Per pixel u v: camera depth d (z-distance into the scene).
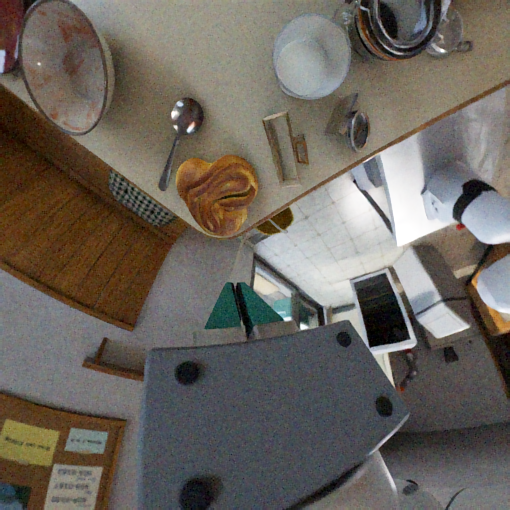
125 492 0.242
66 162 0.463
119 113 0.164
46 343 0.318
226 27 0.097
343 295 2.126
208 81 0.143
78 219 0.517
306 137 0.190
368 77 0.118
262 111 0.170
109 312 0.513
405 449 1.266
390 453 1.289
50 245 0.408
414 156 0.294
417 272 1.122
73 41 0.073
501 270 0.157
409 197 0.384
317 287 1.988
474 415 1.135
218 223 0.268
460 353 1.828
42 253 0.380
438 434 1.306
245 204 0.241
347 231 1.223
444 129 0.222
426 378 2.070
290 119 0.174
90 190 0.586
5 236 0.284
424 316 0.996
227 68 0.132
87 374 0.377
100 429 0.314
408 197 0.385
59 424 0.238
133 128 0.184
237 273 1.226
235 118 0.179
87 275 0.493
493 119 0.153
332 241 1.332
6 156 0.292
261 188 0.262
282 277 1.835
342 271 1.668
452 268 1.414
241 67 0.131
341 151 0.196
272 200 0.278
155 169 0.241
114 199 0.631
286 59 0.101
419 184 0.345
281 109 0.166
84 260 0.499
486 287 0.180
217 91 0.153
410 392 2.139
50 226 0.420
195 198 0.238
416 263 1.138
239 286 0.103
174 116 0.170
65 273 0.430
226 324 0.075
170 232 0.787
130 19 0.078
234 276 1.188
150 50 0.109
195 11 0.083
